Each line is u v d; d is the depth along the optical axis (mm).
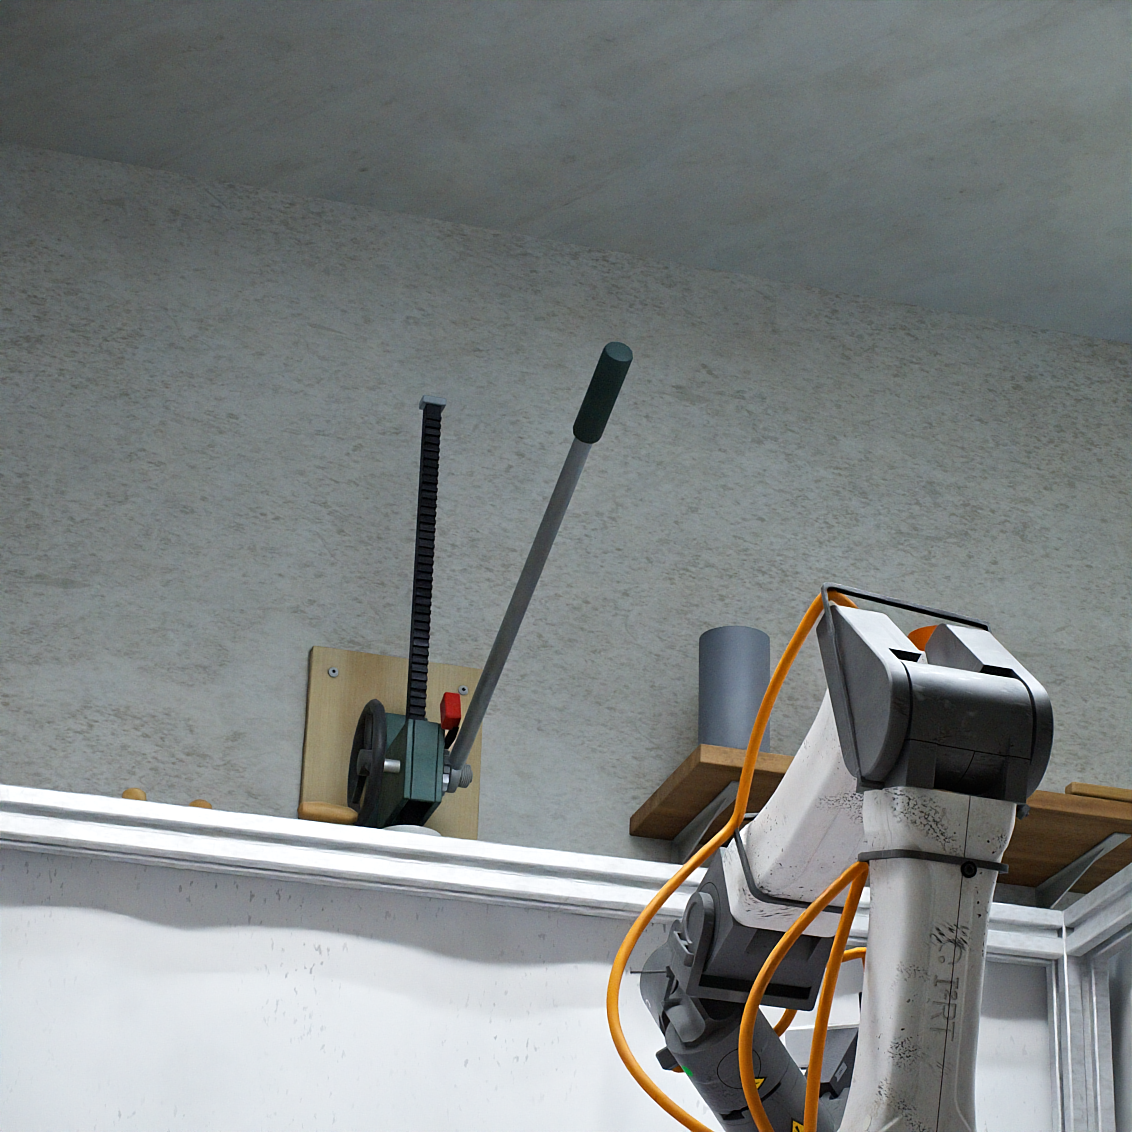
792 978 1675
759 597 3486
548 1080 2369
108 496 3298
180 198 3477
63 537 3263
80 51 3266
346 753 3237
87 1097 2264
